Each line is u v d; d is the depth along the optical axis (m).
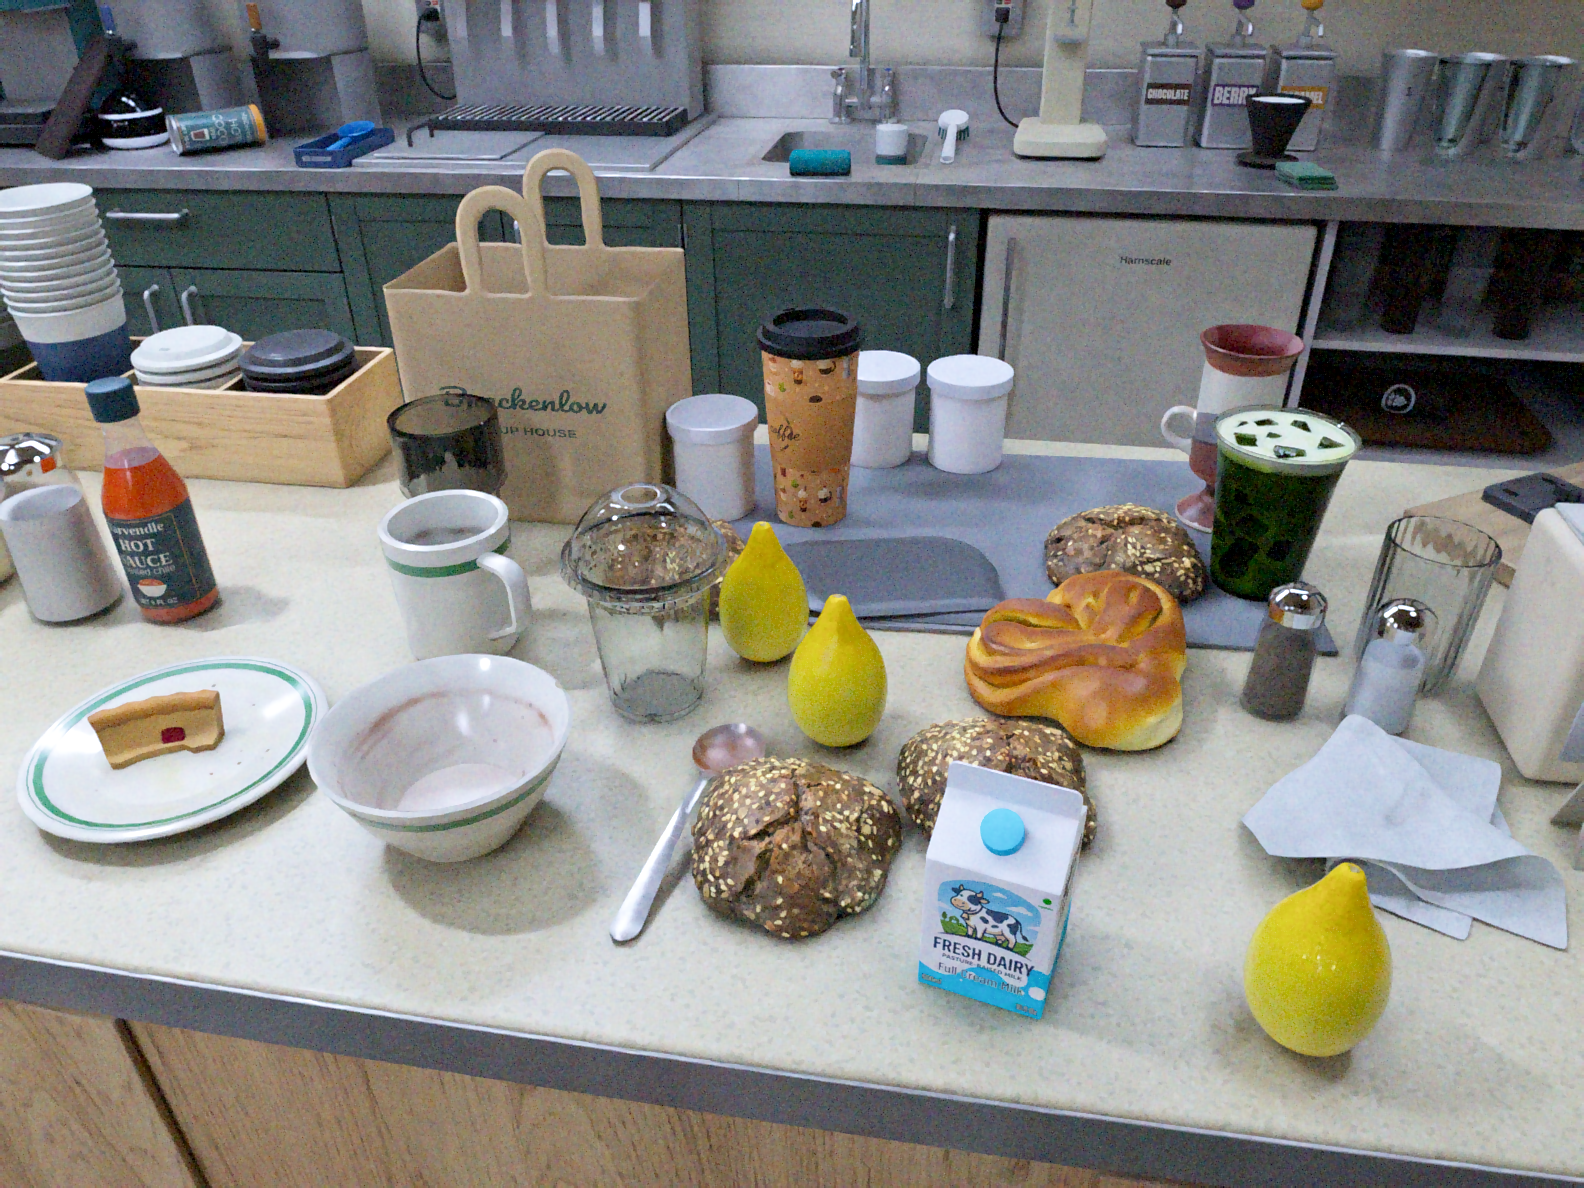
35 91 2.577
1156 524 0.849
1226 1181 0.503
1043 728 0.676
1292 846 0.599
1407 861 0.589
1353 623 0.811
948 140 2.230
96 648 0.806
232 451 1.013
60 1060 0.616
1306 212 1.947
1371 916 0.479
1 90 2.590
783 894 0.574
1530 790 0.661
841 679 0.662
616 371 0.871
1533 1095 0.495
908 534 0.921
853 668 0.663
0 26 2.510
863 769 0.686
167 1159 0.653
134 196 2.327
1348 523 0.935
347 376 1.022
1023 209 2.111
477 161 2.190
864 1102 0.517
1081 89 2.239
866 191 2.057
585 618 0.830
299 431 0.989
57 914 0.596
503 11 2.390
